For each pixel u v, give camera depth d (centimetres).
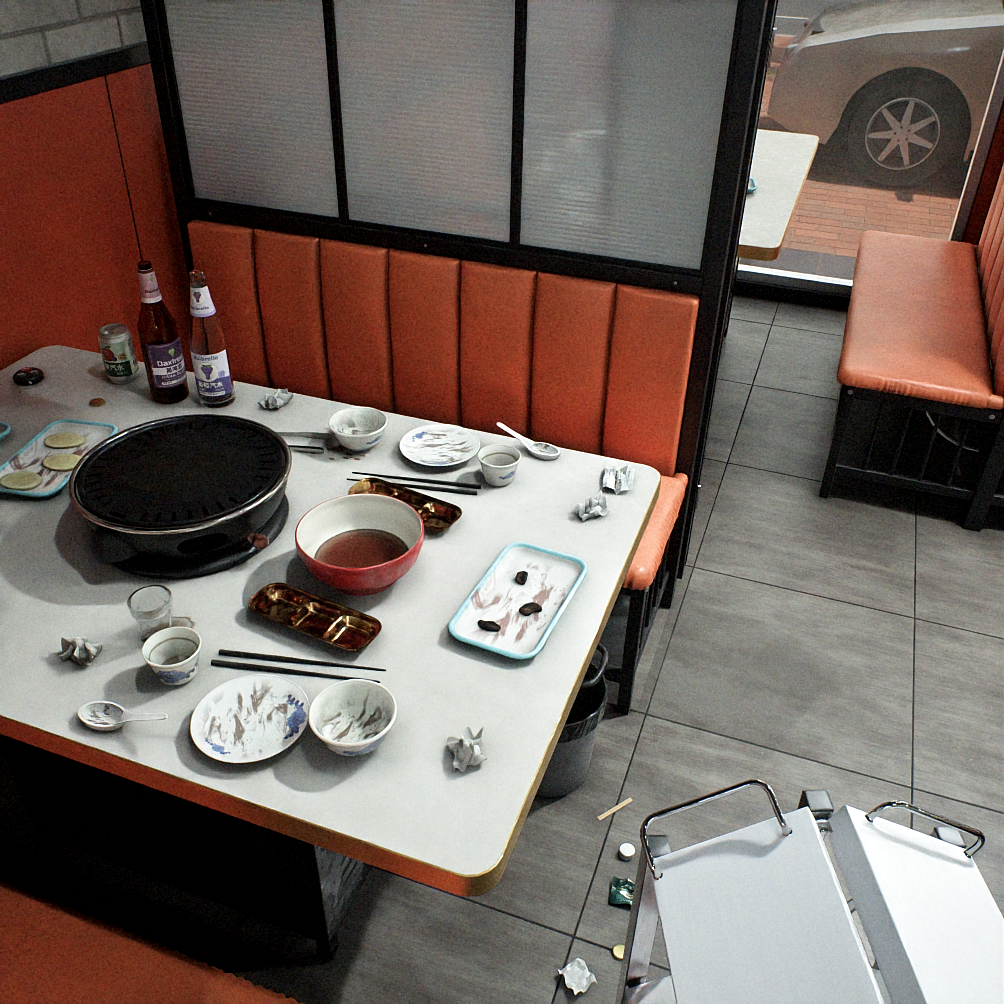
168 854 175.2
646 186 202.2
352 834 110.6
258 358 257.8
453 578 149.3
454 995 170.4
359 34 206.3
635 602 206.8
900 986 88.8
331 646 136.3
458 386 241.5
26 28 195.9
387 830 111.1
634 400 223.5
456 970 174.2
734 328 408.8
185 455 157.3
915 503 301.8
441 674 132.1
